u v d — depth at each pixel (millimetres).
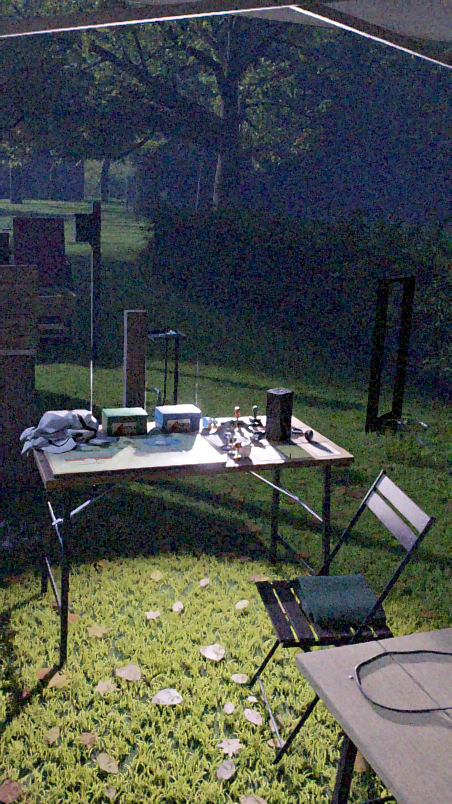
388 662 1721
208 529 4206
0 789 2288
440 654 1760
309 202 47261
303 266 9828
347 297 8175
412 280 6160
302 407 6723
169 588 3560
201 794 2306
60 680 2816
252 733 2616
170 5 1465
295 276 9632
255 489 4775
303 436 3303
